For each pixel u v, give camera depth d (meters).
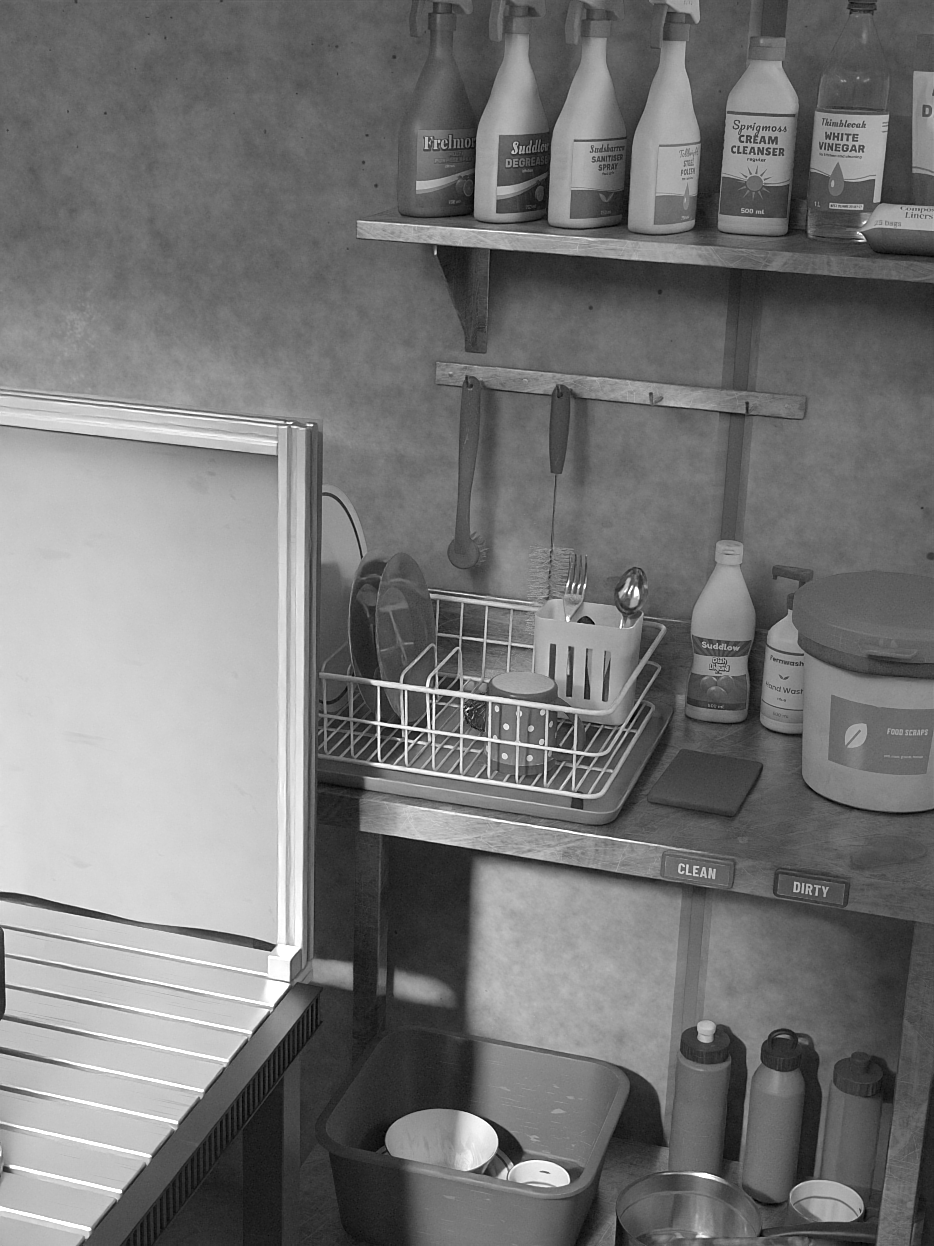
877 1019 2.551
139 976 2.020
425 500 2.514
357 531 2.384
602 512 2.448
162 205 2.495
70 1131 1.752
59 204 2.538
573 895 2.628
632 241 2.130
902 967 2.518
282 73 2.395
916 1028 2.073
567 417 2.366
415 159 2.221
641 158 2.146
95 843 2.124
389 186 2.399
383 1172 2.394
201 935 2.829
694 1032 2.563
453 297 2.305
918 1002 2.063
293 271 2.470
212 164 2.458
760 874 2.033
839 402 2.317
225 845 2.082
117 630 2.033
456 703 2.416
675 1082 2.568
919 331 2.264
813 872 2.014
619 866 2.079
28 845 2.163
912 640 2.053
